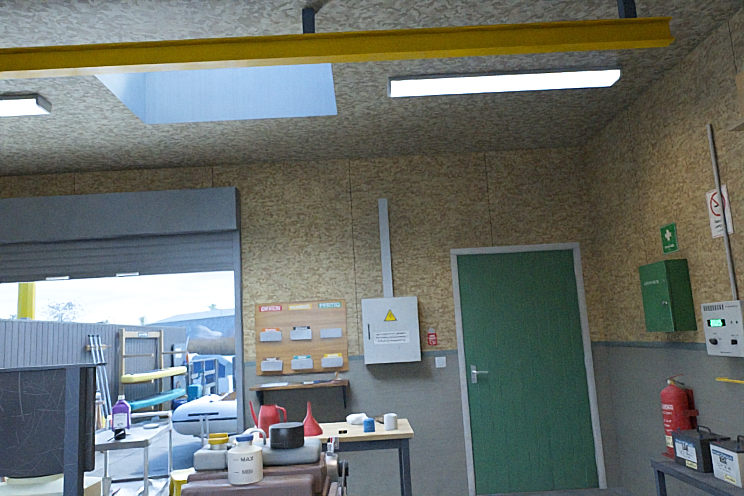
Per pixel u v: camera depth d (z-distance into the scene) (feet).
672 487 13.336
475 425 16.220
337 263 16.885
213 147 15.701
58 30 9.587
